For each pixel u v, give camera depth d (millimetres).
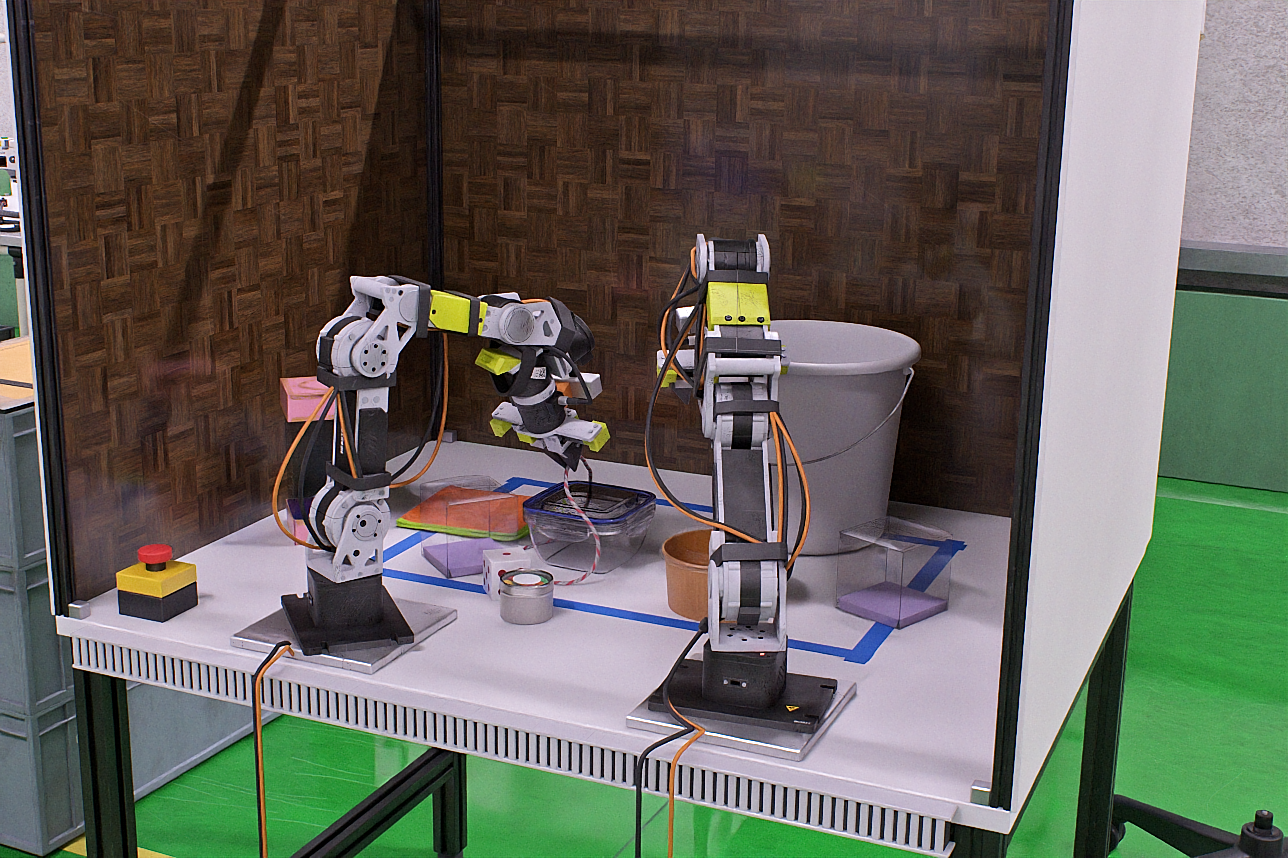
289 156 2406
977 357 2473
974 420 2497
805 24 2461
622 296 2681
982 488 2516
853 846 3107
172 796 3252
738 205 2567
